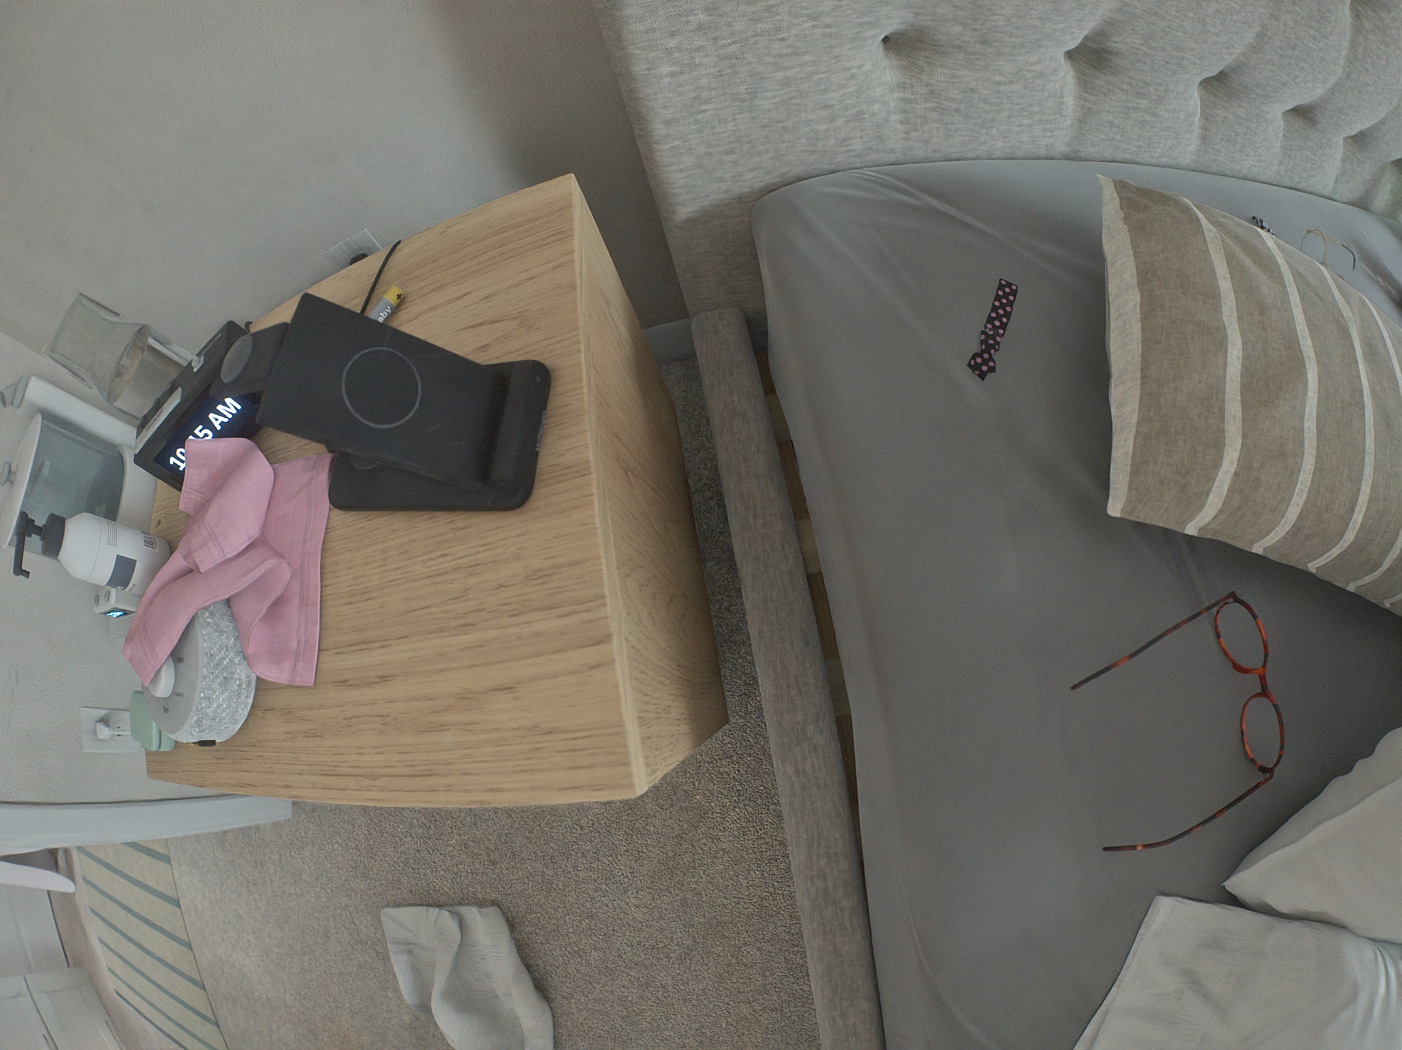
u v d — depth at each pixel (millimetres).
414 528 295
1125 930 226
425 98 379
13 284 258
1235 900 208
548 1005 640
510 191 524
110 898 790
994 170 390
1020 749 275
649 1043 616
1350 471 172
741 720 742
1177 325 232
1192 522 238
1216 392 217
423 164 453
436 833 755
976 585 304
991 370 333
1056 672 283
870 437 343
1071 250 356
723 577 800
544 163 499
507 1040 599
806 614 517
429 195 495
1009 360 339
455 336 329
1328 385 178
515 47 357
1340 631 237
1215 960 181
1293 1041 88
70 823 325
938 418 335
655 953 662
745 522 546
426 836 755
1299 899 146
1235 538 233
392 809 775
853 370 356
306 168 398
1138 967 211
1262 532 216
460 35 327
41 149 163
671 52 304
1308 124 272
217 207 383
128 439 452
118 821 414
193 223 382
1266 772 208
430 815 764
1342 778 153
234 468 302
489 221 358
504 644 268
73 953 742
